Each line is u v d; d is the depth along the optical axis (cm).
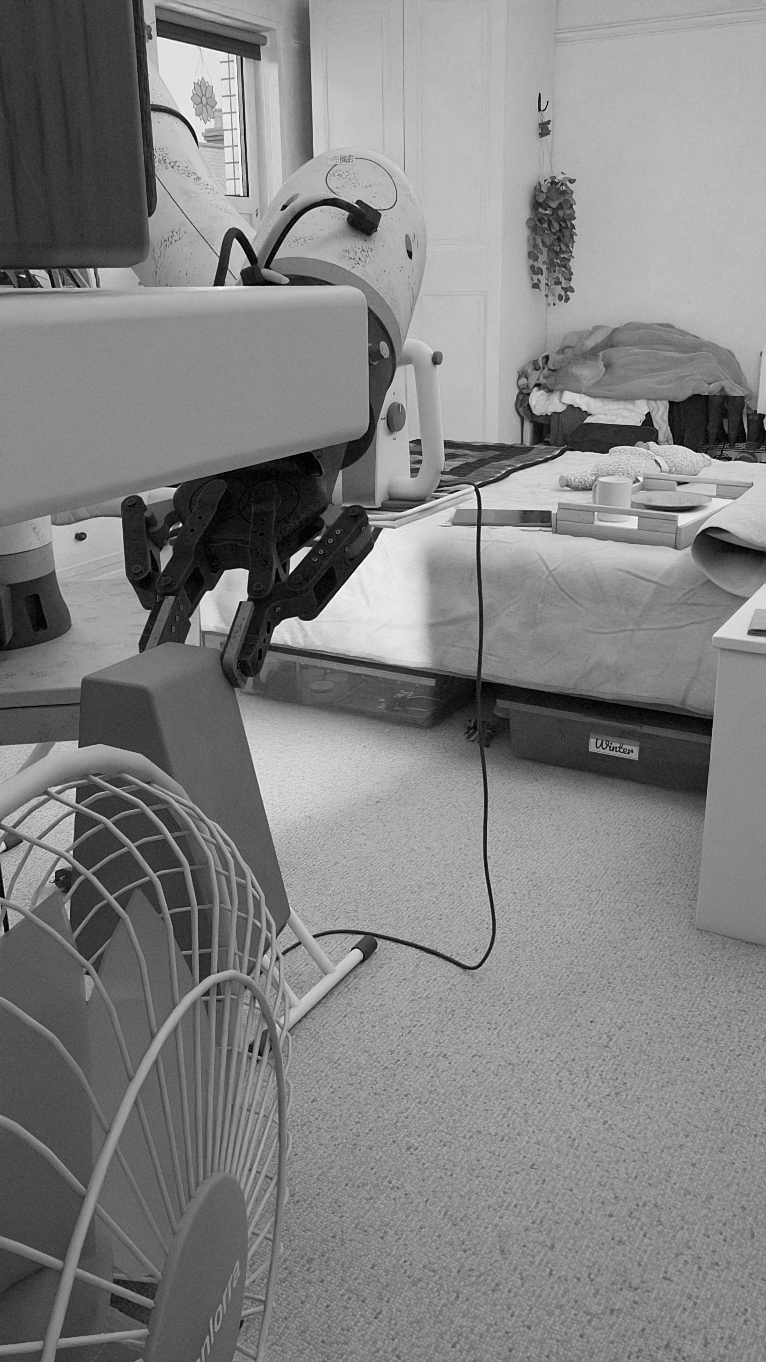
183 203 83.1
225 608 312.5
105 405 13.6
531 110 538.4
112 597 137.0
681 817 260.5
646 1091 174.3
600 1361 131.4
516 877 236.0
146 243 15.5
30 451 12.7
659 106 537.4
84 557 414.3
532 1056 182.4
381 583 287.8
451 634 280.2
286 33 554.9
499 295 539.8
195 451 15.2
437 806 267.7
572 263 578.4
